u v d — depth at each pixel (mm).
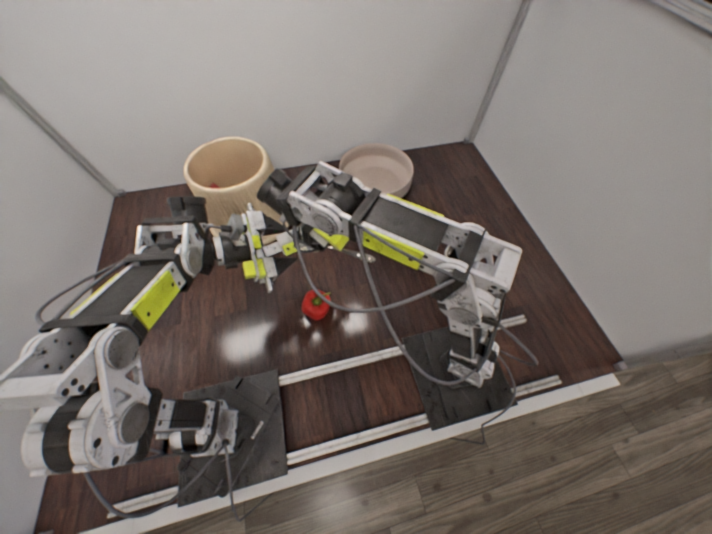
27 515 544
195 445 455
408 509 1253
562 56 727
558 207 833
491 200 1011
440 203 998
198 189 681
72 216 792
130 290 344
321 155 1063
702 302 557
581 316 796
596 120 679
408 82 905
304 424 649
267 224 587
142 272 379
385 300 808
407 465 1333
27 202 674
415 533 1213
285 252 517
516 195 990
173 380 690
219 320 768
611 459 1362
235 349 730
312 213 367
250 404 635
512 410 675
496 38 855
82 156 850
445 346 709
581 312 802
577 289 829
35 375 262
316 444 630
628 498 1288
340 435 640
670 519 1254
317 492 1276
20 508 536
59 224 746
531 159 893
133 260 388
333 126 973
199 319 768
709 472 1344
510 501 1274
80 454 254
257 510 1241
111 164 897
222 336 747
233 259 535
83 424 255
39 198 706
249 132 918
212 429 456
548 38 754
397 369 714
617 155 650
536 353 741
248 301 798
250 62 753
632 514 1260
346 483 1295
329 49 772
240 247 534
